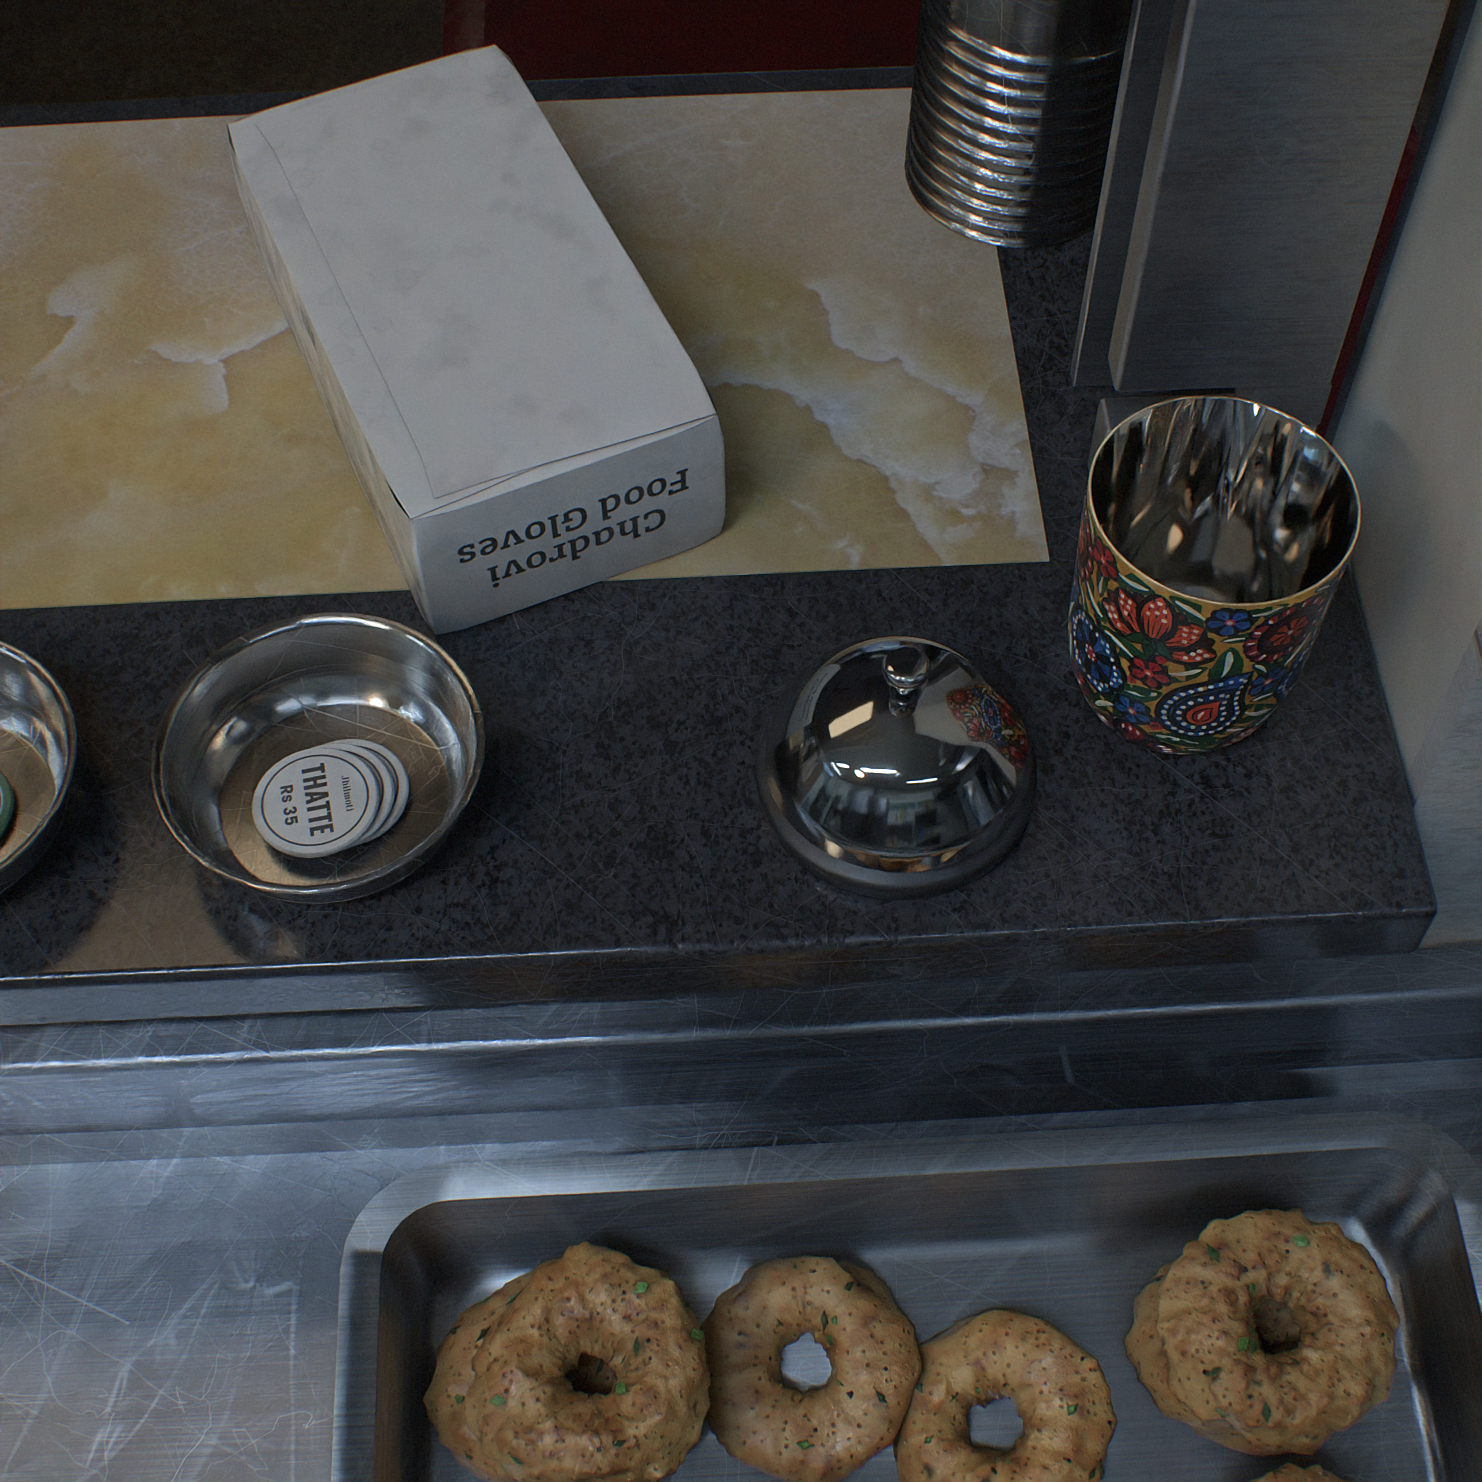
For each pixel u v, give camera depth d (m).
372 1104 0.726
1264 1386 0.635
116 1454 0.679
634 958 0.615
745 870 0.629
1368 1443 0.683
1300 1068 0.748
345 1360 0.647
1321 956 0.641
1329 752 0.653
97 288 0.759
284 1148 0.737
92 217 0.780
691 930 0.618
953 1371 0.675
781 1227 0.704
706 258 0.768
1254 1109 0.749
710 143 0.802
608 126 0.807
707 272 0.764
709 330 0.748
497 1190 0.678
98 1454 0.679
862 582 0.688
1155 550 0.663
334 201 0.698
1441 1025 0.726
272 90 2.367
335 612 0.643
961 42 0.714
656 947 0.615
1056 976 0.710
